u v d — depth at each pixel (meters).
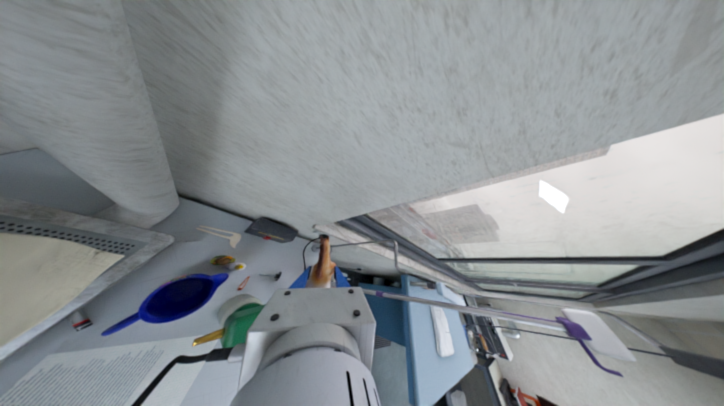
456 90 0.127
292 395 0.056
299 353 0.072
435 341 0.987
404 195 0.273
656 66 0.101
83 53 0.079
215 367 0.323
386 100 0.142
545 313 2.094
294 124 0.178
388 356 1.631
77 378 0.227
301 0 0.098
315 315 0.108
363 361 0.101
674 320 1.420
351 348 0.088
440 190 0.246
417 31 0.102
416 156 0.193
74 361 0.231
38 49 0.072
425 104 0.140
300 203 0.366
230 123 0.190
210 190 0.376
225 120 0.187
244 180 0.309
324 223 0.467
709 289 0.547
